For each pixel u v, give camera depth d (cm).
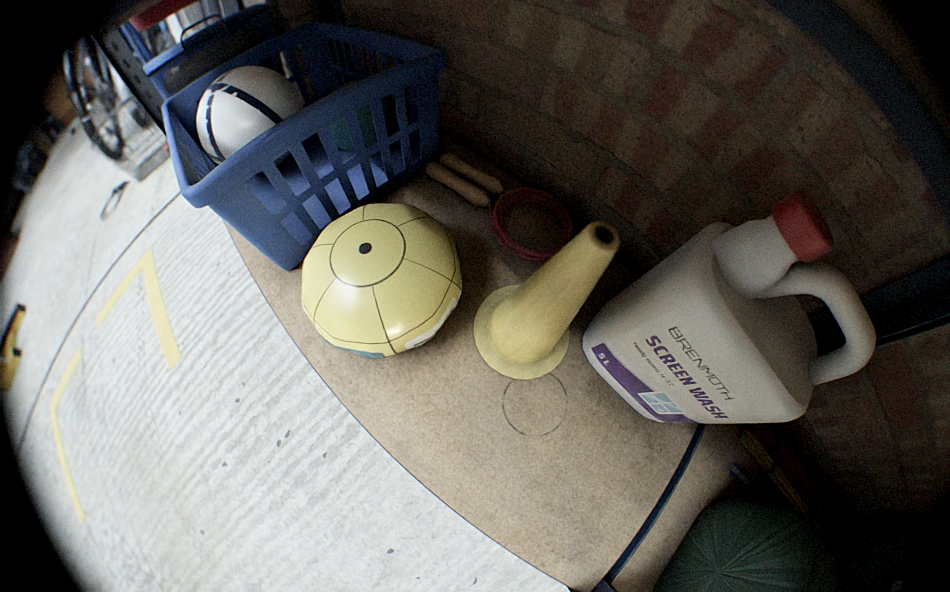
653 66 18.7
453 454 28.8
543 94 29.6
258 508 28.5
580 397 33.1
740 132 17.4
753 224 13.8
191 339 35.3
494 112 37.0
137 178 45.2
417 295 24.7
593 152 31.8
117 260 35.5
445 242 28.3
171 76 20.4
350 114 23.9
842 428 23.2
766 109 14.1
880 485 17.1
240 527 26.3
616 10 16.2
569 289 18.3
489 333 33.8
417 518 33.1
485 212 41.1
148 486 22.7
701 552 21.8
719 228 18.1
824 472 29.7
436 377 31.7
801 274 12.1
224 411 32.8
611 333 27.6
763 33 9.6
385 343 24.4
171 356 33.1
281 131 18.3
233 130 25.0
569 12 18.9
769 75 11.8
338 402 37.5
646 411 30.8
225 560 22.8
